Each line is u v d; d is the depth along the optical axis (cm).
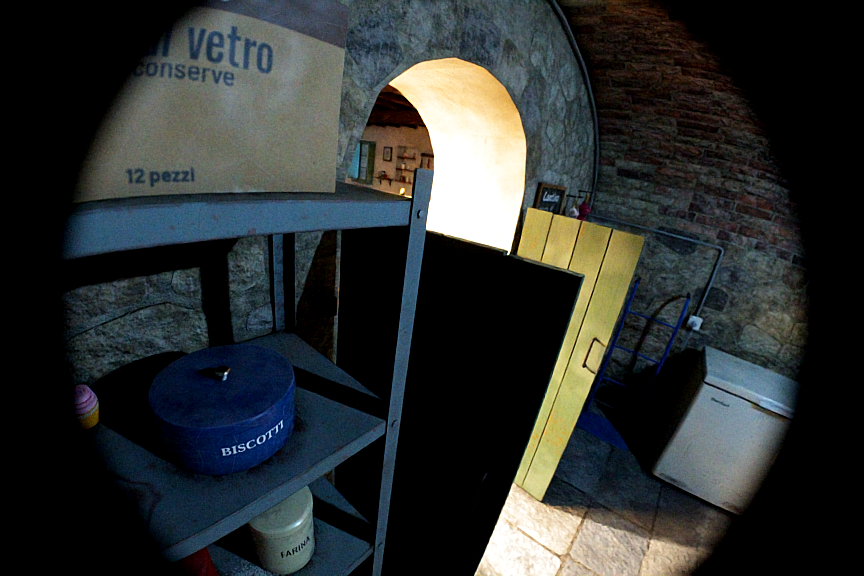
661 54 128.4
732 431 167.3
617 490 192.3
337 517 73.9
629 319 249.7
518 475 186.8
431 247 64.9
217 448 38.3
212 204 24.5
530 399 61.0
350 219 35.6
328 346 91.4
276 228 29.5
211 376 45.0
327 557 64.8
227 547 61.8
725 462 171.4
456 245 61.7
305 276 78.2
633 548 155.4
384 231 70.5
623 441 234.4
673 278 224.9
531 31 115.1
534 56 121.8
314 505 75.7
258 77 27.4
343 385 61.8
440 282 65.7
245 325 70.4
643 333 245.5
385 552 104.0
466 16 87.6
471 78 113.8
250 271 67.0
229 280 64.1
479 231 174.1
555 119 155.7
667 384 240.2
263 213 28.0
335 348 94.2
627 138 200.2
